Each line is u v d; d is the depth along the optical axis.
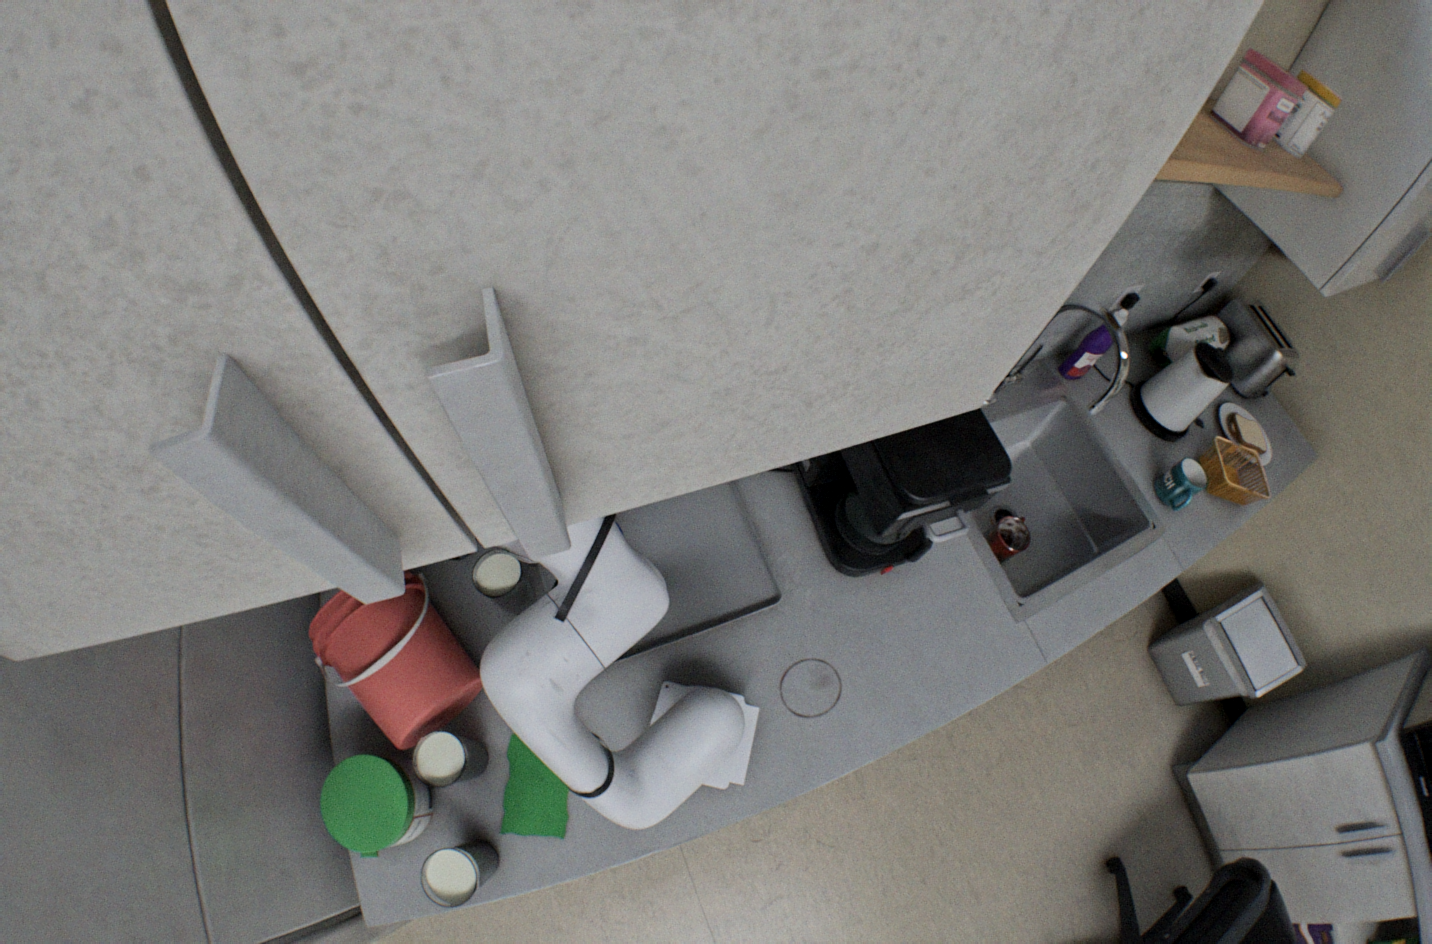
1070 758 1.534
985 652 0.842
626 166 0.152
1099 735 1.579
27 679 0.242
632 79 0.131
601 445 0.276
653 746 0.489
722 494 0.954
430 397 0.202
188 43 0.077
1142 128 0.206
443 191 0.137
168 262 0.114
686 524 0.916
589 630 0.402
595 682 0.764
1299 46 0.571
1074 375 1.200
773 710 0.768
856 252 0.220
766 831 1.380
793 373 0.284
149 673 0.397
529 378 0.215
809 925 1.241
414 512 0.264
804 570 0.895
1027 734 1.576
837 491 0.940
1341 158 0.588
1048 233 0.255
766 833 1.377
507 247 0.161
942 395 0.381
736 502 0.944
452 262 0.157
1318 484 1.244
